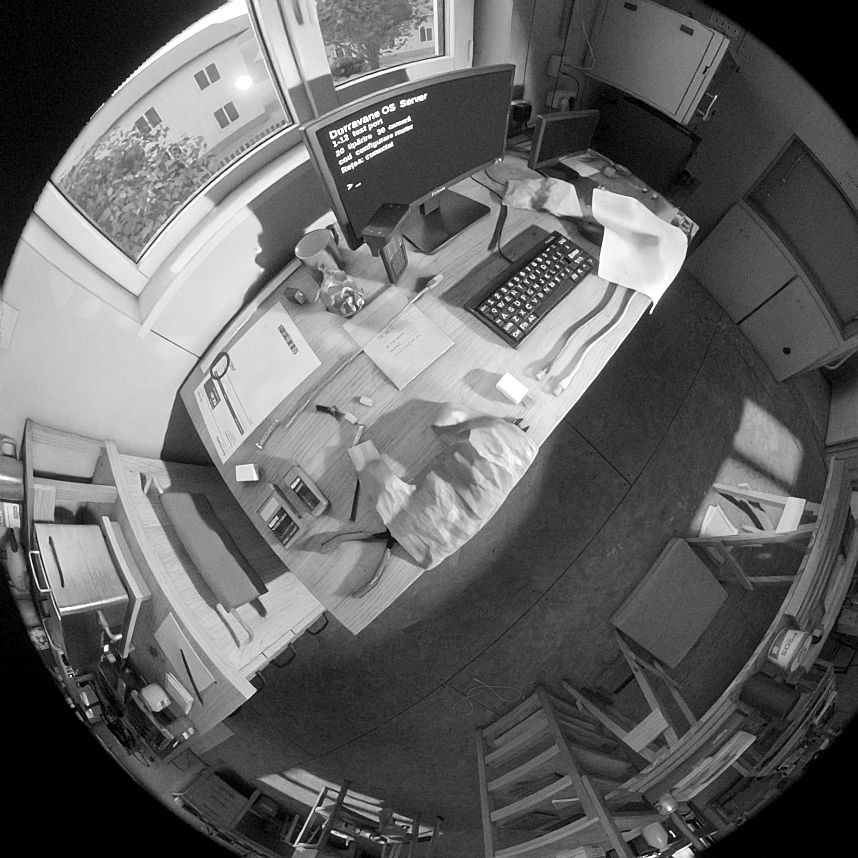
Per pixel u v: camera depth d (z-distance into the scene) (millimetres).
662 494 1221
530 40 318
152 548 328
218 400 501
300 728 938
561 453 1249
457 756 948
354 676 1045
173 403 514
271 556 715
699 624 1002
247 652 371
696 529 1190
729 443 1270
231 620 406
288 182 401
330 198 343
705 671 1018
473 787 878
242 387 507
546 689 1048
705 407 1302
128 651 215
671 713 965
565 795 403
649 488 1226
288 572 724
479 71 259
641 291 548
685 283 1445
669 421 1283
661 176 761
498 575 1157
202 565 391
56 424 171
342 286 470
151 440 491
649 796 241
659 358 1341
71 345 168
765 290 1078
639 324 1371
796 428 1301
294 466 463
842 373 1180
